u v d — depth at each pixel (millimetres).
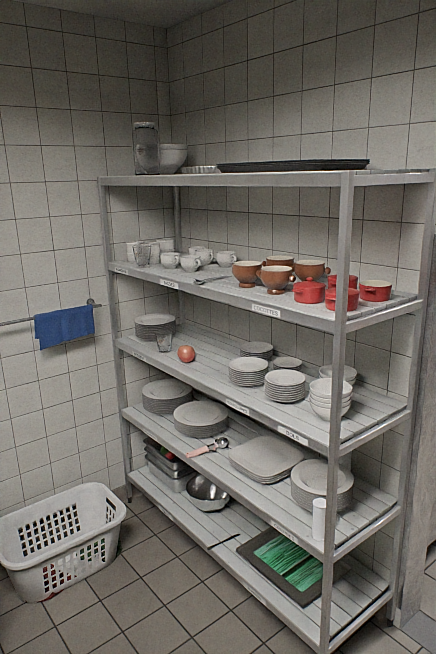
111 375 2657
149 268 2239
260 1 1935
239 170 1681
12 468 2423
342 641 1809
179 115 2482
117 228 2492
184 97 2423
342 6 1668
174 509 2492
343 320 1378
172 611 2150
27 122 2124
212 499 2559
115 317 2539
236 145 2206
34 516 2442
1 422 2339
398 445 1856
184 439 2361
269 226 2149
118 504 2439
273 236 2142
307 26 1791
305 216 1982
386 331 1795
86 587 2286
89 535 2230
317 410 1634
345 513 1824
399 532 1904
